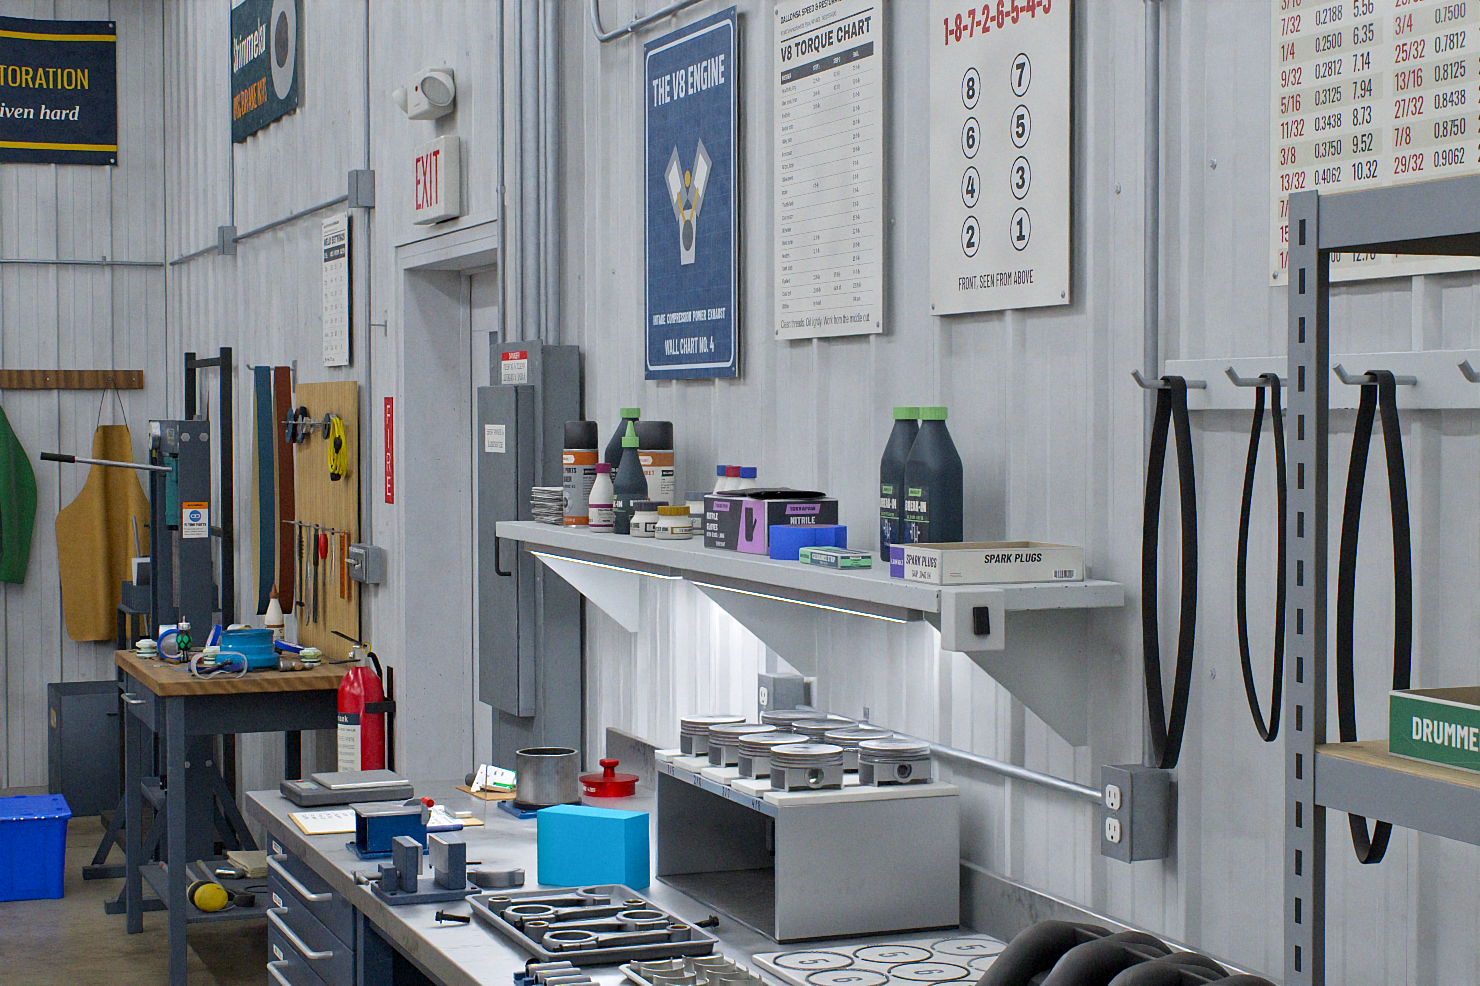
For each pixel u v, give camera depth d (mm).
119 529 10556
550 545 4528
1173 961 2589
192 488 8133
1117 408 3165
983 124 3456
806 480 4123
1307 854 1912
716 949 3362
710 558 3744
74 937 7730
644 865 3794
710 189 4473
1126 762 3155
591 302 5211
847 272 3904
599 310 5101
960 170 3525
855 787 3477
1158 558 3070
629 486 4341
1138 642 3124
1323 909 1955
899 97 3767
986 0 3442
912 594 3075
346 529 7287
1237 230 2898
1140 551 3116
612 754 4992
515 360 5363
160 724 7066
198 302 10115
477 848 4141
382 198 6992
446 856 3708
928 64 3670
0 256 10392
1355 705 2693
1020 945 2742
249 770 9150
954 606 2978
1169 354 3044
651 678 4884
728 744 3659
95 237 10551
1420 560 2554
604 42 5005
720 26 4414
